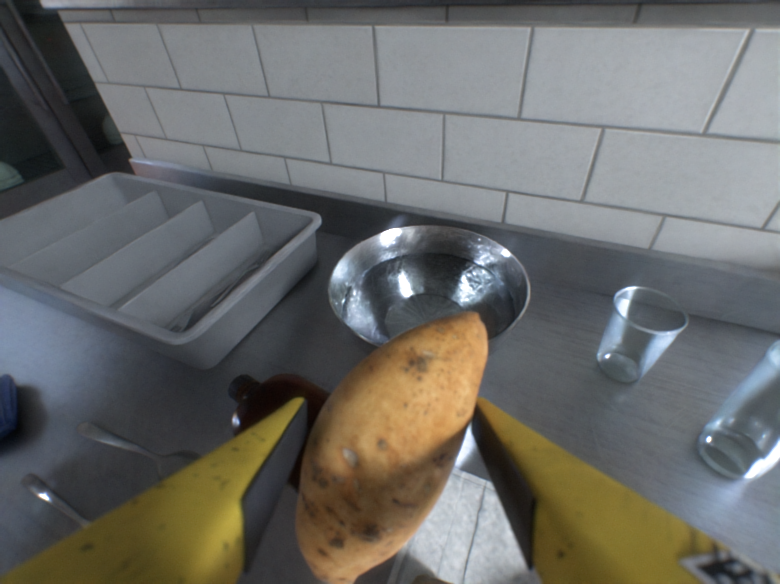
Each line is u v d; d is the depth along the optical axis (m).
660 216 0.493
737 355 0.479
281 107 0.629
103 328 0.557
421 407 0.119
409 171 0.604
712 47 0.378
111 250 0.699
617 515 0.078
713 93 0.398
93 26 0.689
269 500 0.101
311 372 0.490
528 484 0.092
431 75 0.502
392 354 0.129
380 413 0.119
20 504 0.384
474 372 0.130
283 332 0.546
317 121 0.617
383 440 0.117
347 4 0.478
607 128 0.457
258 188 0.739
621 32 0.399
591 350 0.496
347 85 0.559
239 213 0.690
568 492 0.086
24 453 0.425
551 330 0.525
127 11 0.638
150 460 0.413
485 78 0.478
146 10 0.622
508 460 0.102
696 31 0.375
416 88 0.521
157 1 0.586
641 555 0.067
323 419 0.132
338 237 0.724
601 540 0.071
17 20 1.351
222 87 0.654
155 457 0.406
